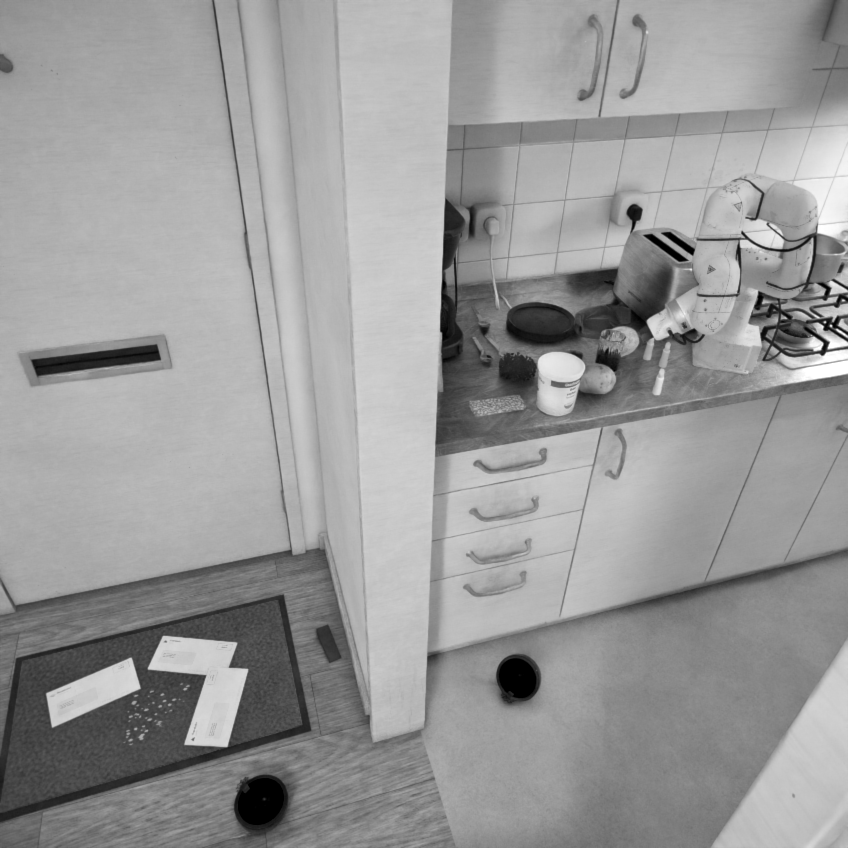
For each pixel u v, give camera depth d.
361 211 0.960
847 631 2.155
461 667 2.020
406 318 1.085
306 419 2.042
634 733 1.871
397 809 1.700
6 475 1.860
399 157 0.931
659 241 1.822
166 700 1.906
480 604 1.863
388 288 1.044
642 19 1.292
